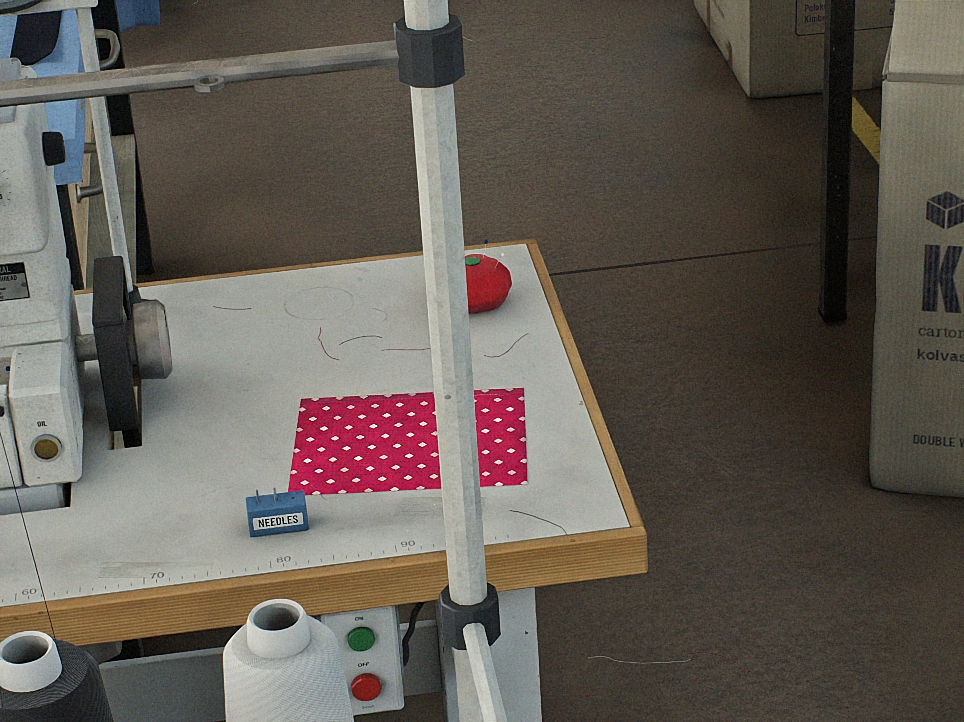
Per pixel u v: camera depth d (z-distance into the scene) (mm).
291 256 3907
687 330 3585
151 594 1703
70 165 2180
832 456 3223
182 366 2021
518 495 1797
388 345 2034
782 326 3579
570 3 4962
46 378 1809
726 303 3659
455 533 774
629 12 4891
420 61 683
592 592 2957
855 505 3106
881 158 2883
